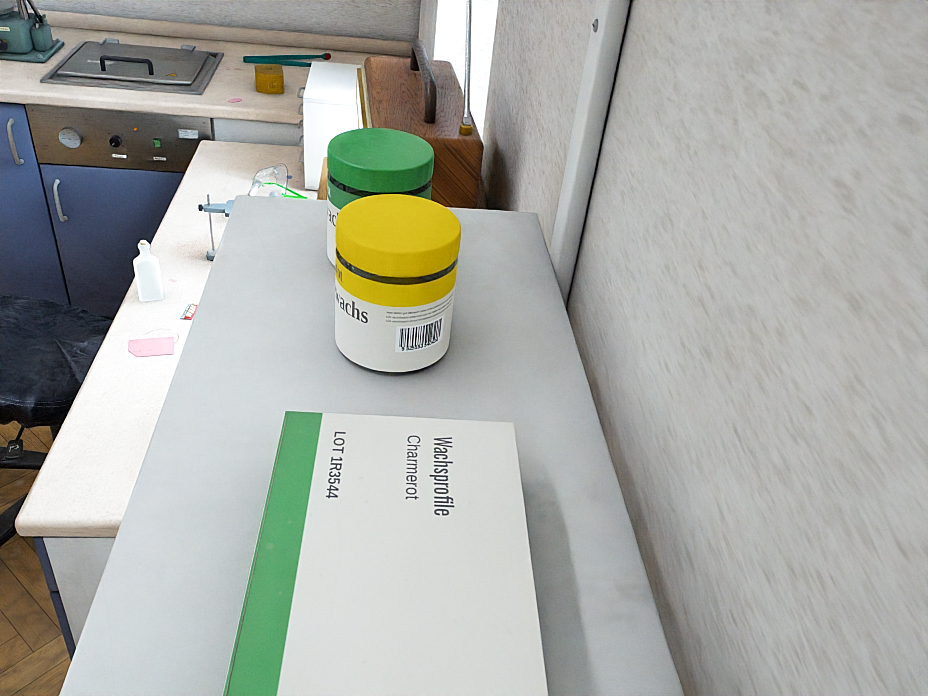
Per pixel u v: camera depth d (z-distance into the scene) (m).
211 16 2.912
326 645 0.261
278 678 0.251
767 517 0.267
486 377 0.431
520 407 0.414
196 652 0.288
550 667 0.297
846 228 0.229
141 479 0.350
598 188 0.486
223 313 0.454
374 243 0.383
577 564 0.336
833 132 0.238
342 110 2.133
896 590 0.202
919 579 0.194
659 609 0.361
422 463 0.332
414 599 0.279
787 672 0.252
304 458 0.328
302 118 2.470
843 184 0.232
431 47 2.184
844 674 0.223
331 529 0.300
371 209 0.411
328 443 0.336
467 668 0.260
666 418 0.360
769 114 0.277
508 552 0.299
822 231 0.241
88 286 2.786
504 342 0.458
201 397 0.396
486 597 0.282
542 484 0.371
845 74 0.233
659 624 0.316
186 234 2.008
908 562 0.198
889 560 0.205
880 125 0.216
